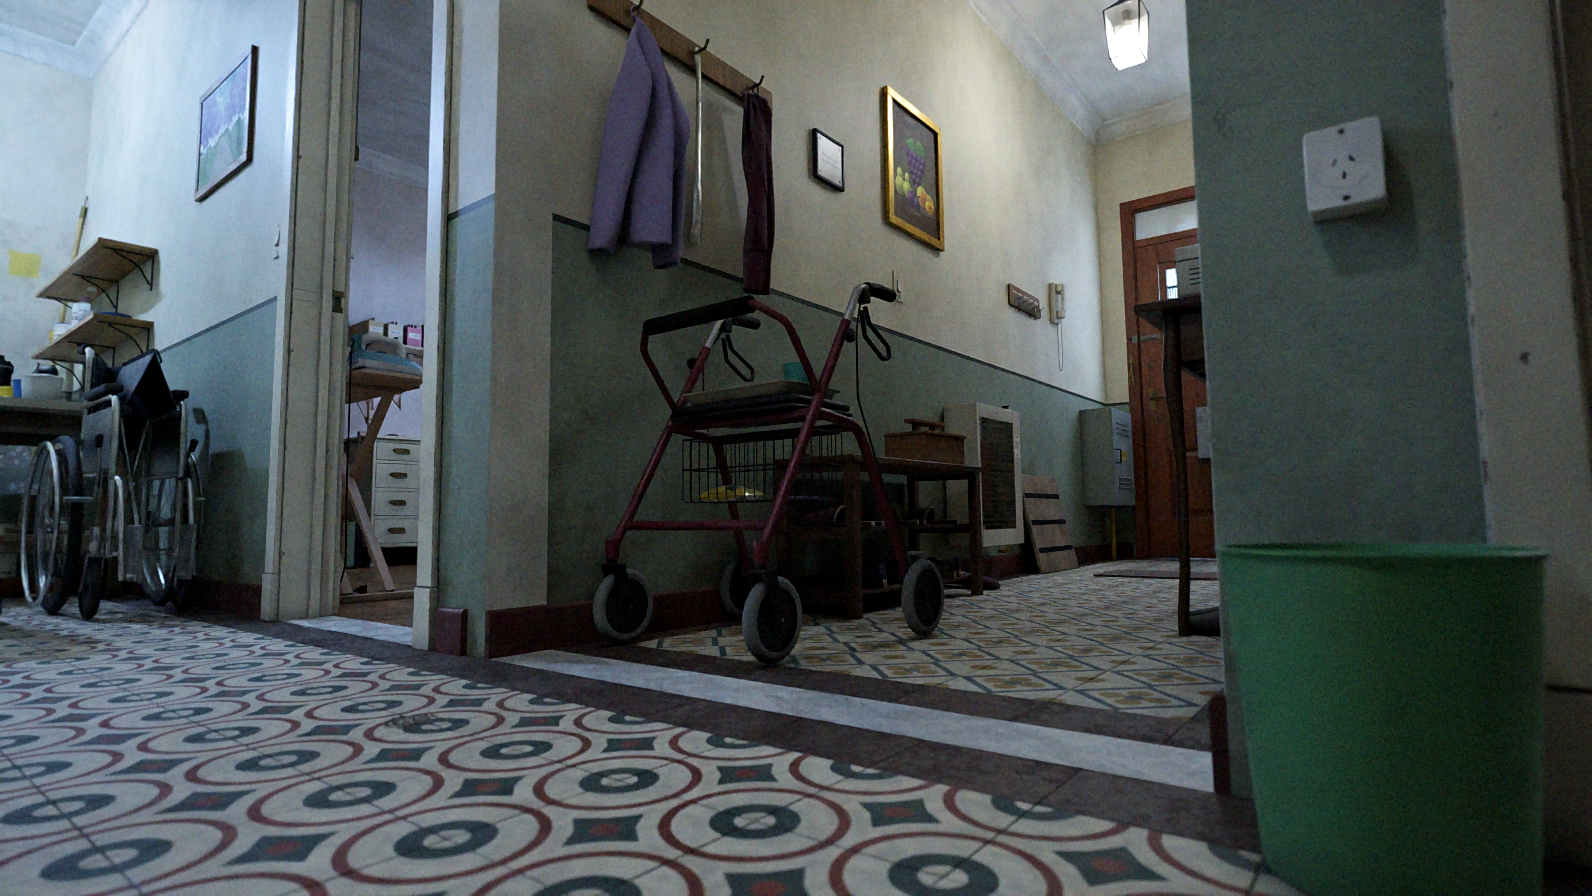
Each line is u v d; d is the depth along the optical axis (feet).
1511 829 1.769
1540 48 2.251
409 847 2.318
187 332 10.138
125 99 12.997
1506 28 2.300
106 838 2.412
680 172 6.717
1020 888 2.018
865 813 2.541
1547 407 2.196
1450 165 2.406
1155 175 16.897
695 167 7.289
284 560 7.818
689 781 2.871
